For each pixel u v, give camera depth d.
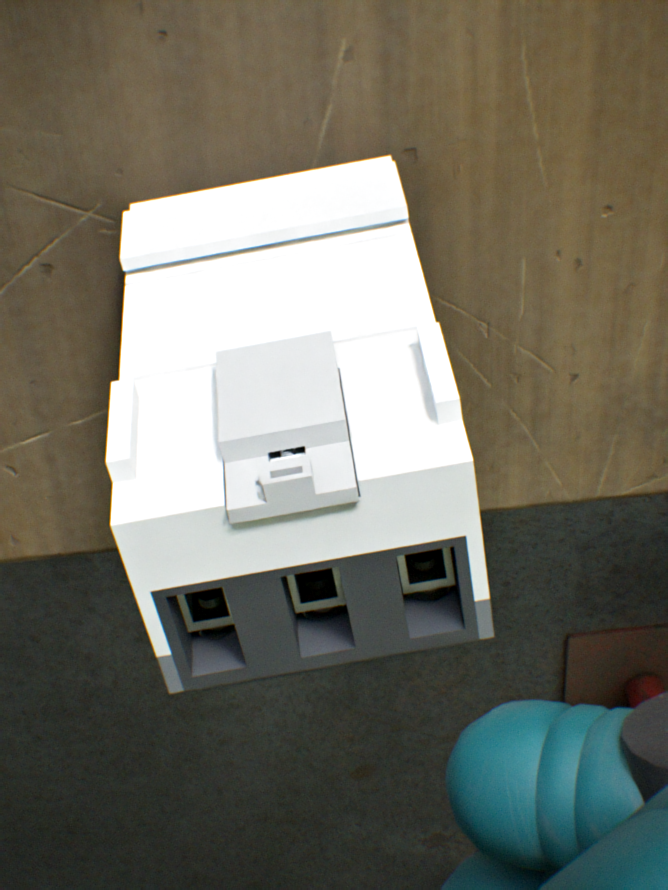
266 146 0.226
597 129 0.229
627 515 1.380
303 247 0.209
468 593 0.178
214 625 0.185
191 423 0.179
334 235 0.211
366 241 0.209
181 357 0.191
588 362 0.259
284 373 0.178
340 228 0.209
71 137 0.222
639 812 0.056
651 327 0.255
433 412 0.172
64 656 1.437
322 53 0.216
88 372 0.250
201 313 0.199
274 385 0.176
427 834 1.685
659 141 0.231
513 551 1.397
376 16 0.213
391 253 0.204
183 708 1.503
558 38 0.218
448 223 0.237
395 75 0.220
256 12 0.211
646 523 1.389
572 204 0.237
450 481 0.166
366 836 1.677
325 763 1.583
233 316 0.197
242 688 1.491
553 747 0.092
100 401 0.255
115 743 1.530
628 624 1.480
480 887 0.103
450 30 0.216
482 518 1.365
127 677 1.465
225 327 0.195
